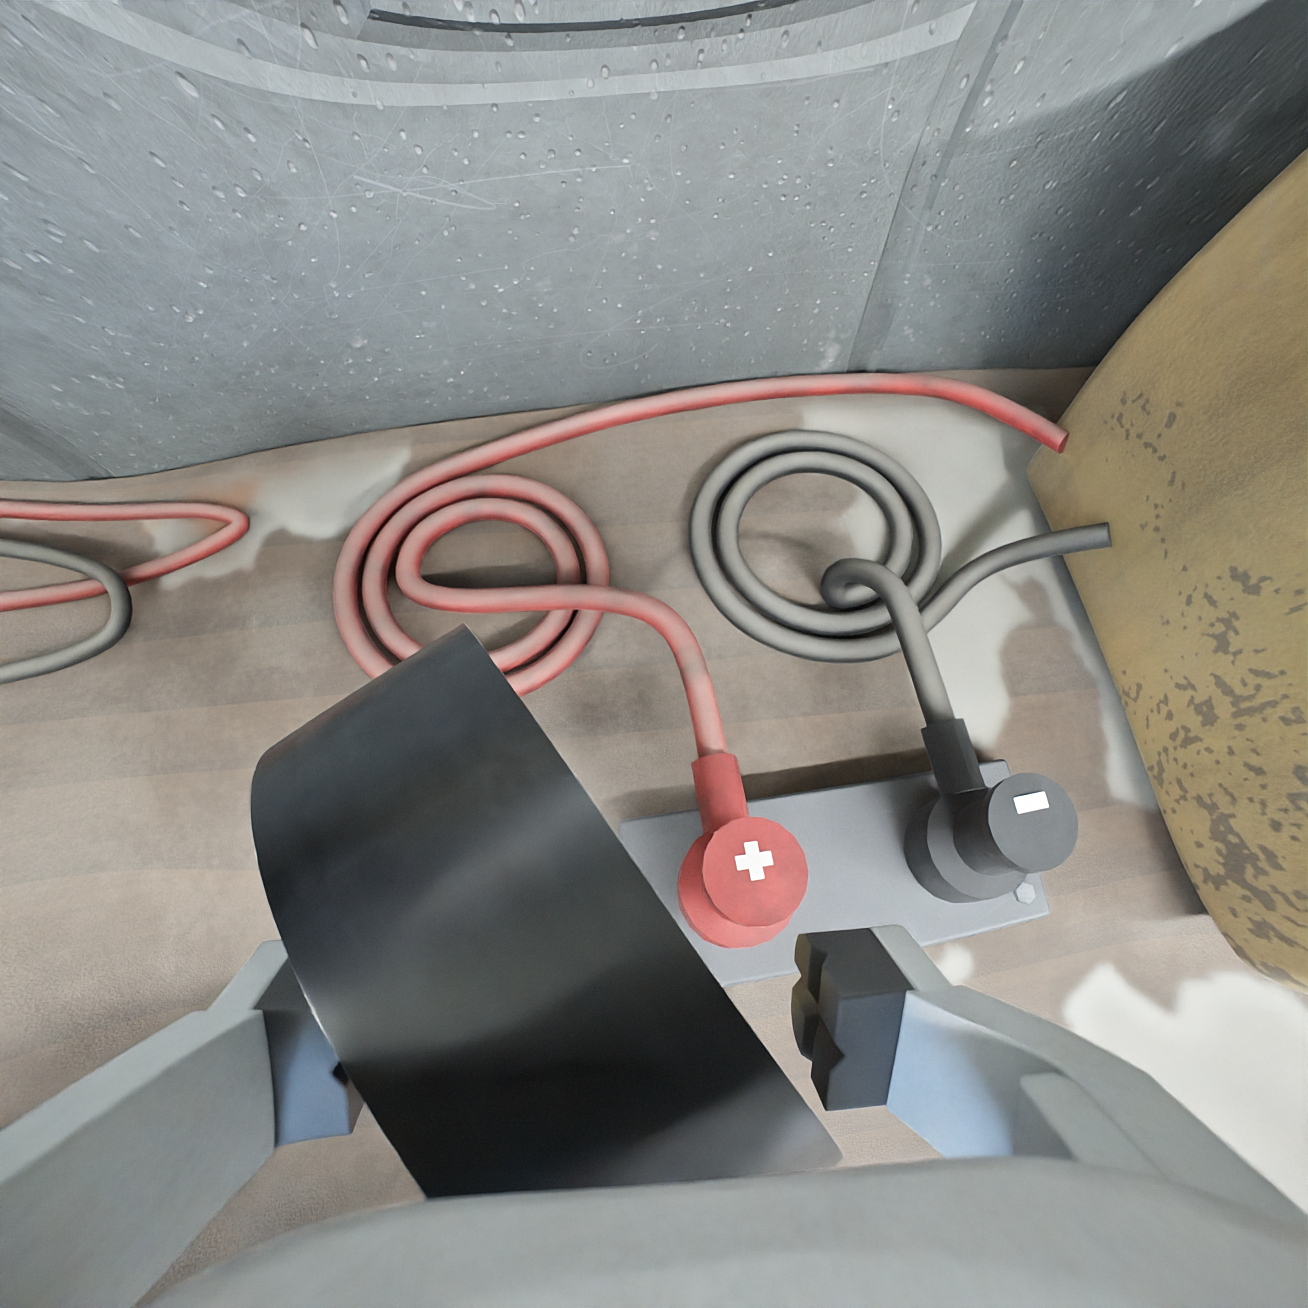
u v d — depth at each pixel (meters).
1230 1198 0.055
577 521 0.297
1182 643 0.223
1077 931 0.241
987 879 0.206
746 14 0.202
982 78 0.229
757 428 0.331
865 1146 0.214
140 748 0.264
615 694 0.276
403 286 0.263
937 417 0.336
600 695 0.276
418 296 0.269
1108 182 0.269
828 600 0.283
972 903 0.235
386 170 0.219
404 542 0.293
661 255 0.271
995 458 0.327
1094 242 0.290
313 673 0.278
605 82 0.208
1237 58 0.254
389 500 0.301
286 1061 0.072
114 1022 0.226
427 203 0.232
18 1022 0.228
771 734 0.271
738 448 0.316
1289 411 0.186
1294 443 0.185
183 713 0.270
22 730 0.267
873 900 0.235
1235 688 0.205
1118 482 0.242
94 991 0.230
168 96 0.205
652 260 0.273
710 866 0.178
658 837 0.243
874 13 0.210
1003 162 0.251
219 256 0.236
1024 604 0.295
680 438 0.328
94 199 0.224
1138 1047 0.227
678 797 0.260
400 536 0.297
